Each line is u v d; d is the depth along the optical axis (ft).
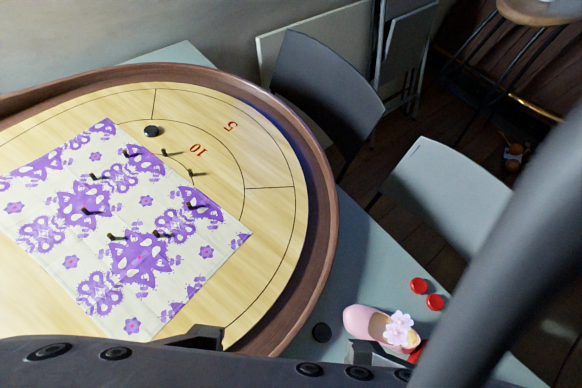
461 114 6.519
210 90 2.448
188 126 2.227
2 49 2.160
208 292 1.638
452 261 4.662
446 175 2.346
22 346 0.296
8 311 1.496
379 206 5.040
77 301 1.535
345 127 2.839
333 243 1.812
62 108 2.188
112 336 1.472
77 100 2.244
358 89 2.611
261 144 2.216
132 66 2.438
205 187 1.975
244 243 1.804
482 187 2.205
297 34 2.830
